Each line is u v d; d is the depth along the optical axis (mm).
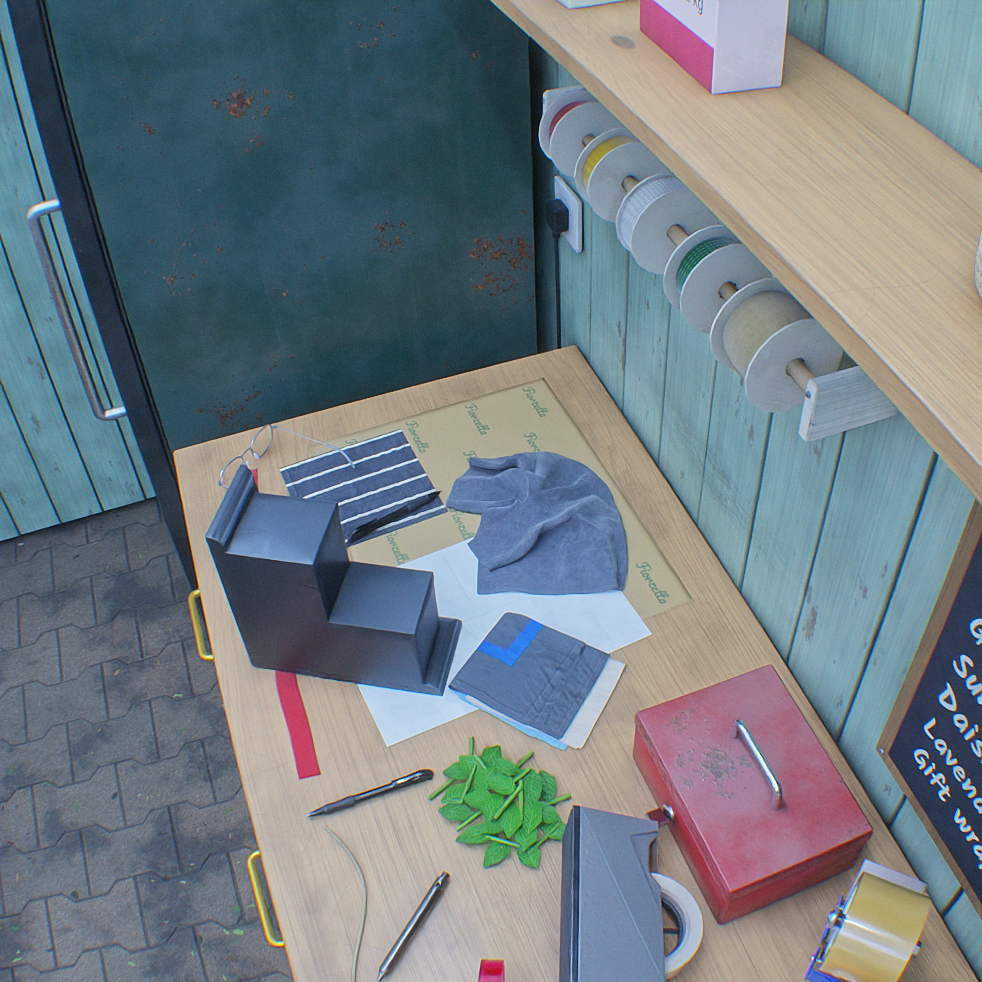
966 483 496
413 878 1055
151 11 1162
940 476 844
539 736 1168
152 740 2217
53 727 2241
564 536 1354
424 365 1673
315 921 1022
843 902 975
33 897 1943
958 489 824
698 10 743
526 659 1229
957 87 681
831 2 790
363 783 1137
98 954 1861
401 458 1492
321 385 1629
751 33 735
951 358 537
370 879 1055
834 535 1045
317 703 1212
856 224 631
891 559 950
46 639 2419
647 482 1441
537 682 1207
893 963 806
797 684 1203
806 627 1156
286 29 1240
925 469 862
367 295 1550
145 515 2697
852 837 970
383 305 1571
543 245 1691
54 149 1234
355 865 1067
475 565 1350
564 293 1658
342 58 1293
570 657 1228
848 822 982
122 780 2146
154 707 2278
